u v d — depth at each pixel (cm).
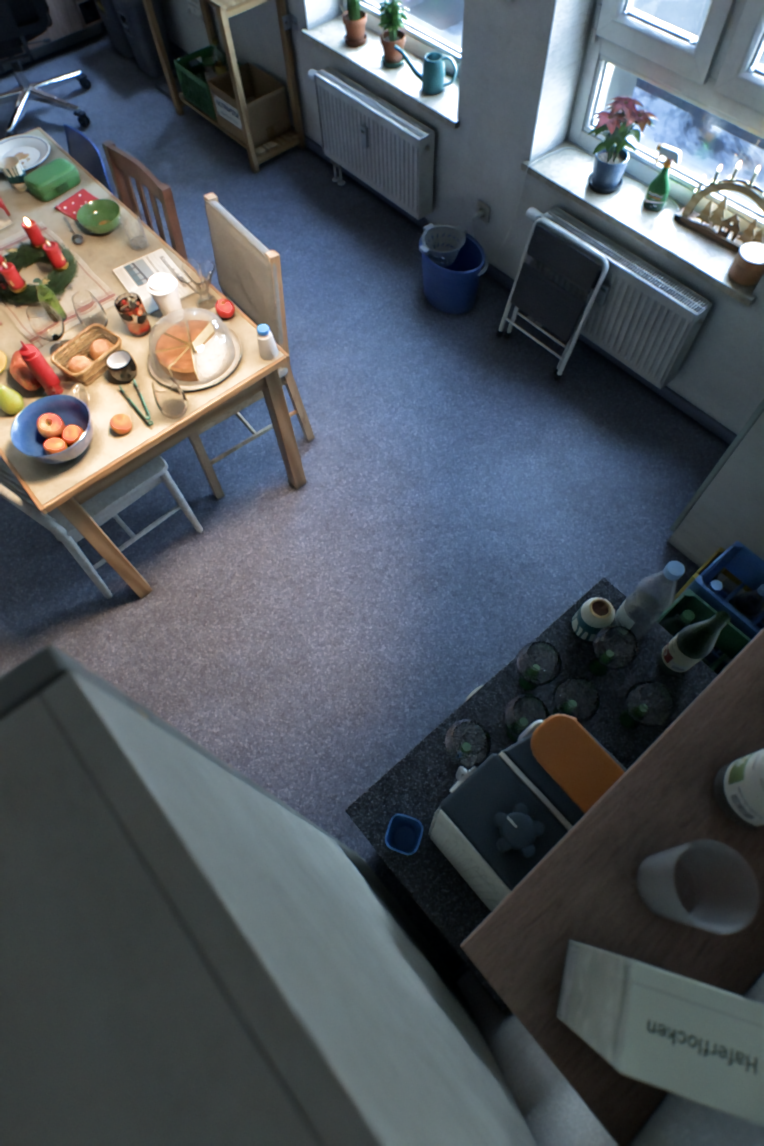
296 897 39.3
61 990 22.9
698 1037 41.2
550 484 270.9
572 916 61.9
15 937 23.7
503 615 244.2
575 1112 66.4
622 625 140.0
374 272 334.0
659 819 65.7
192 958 23.3
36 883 24.5
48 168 247.4
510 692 139.1
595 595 149.1
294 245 345.4
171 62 425.9
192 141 392.1
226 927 23.7
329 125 337.5
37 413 191.0
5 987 23.0
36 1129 21.2
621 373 298.0
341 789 216.8
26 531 267.0
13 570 258.7
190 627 245.3
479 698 138.7
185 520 267.4
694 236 245.1
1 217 239.7
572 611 147.4
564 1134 64.5
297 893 40.7
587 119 263.6
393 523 264.1
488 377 299.0
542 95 247.6
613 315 269.3
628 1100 55.5
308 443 284.1
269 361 207.1
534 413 288.5
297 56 343.7
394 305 322.4
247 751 223.4
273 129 370.7
